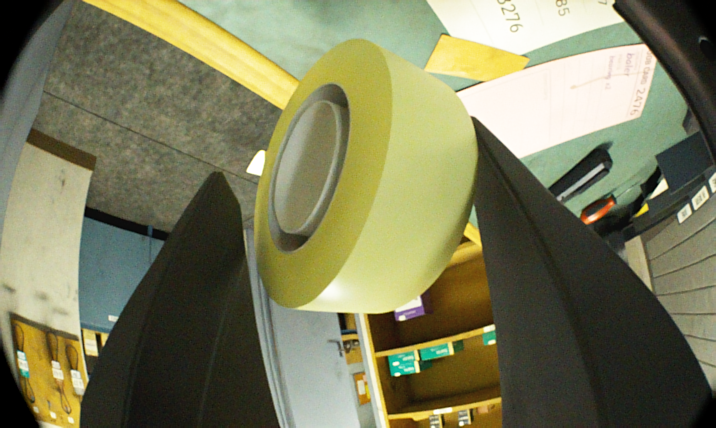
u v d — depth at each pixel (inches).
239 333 2.62
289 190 3.02
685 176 9.74
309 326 106.17
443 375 58.88
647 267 36.05
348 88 2.16
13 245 22.76
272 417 2.74
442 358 60.05
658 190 13.18
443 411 46.98
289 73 5.39
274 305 95.82
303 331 102.59
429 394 59.09
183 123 52.43
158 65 38.05
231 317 2.56
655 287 32.69
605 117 7.81
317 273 2.01
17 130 16.39
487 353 55.70
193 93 46.70
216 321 2.33
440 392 58.07
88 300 54.77
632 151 10.49
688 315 18.75
